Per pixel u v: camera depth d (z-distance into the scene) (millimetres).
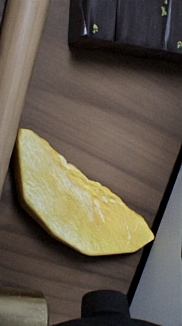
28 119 255
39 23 235
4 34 232
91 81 271
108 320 96
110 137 278
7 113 228
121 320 96
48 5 240
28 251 258
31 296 237
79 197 254
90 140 272
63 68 263
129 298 288
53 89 261
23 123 254
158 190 294
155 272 266
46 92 259
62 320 269
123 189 283
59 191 248
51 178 246
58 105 263
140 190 289
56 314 267
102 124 275
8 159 232
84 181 257
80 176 255
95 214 258
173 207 275
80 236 255
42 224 248
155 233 295
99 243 260
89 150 272
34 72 256
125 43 256
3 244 252
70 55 265
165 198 297
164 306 250
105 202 262
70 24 261
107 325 95
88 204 256
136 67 284
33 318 230
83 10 250
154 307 256
